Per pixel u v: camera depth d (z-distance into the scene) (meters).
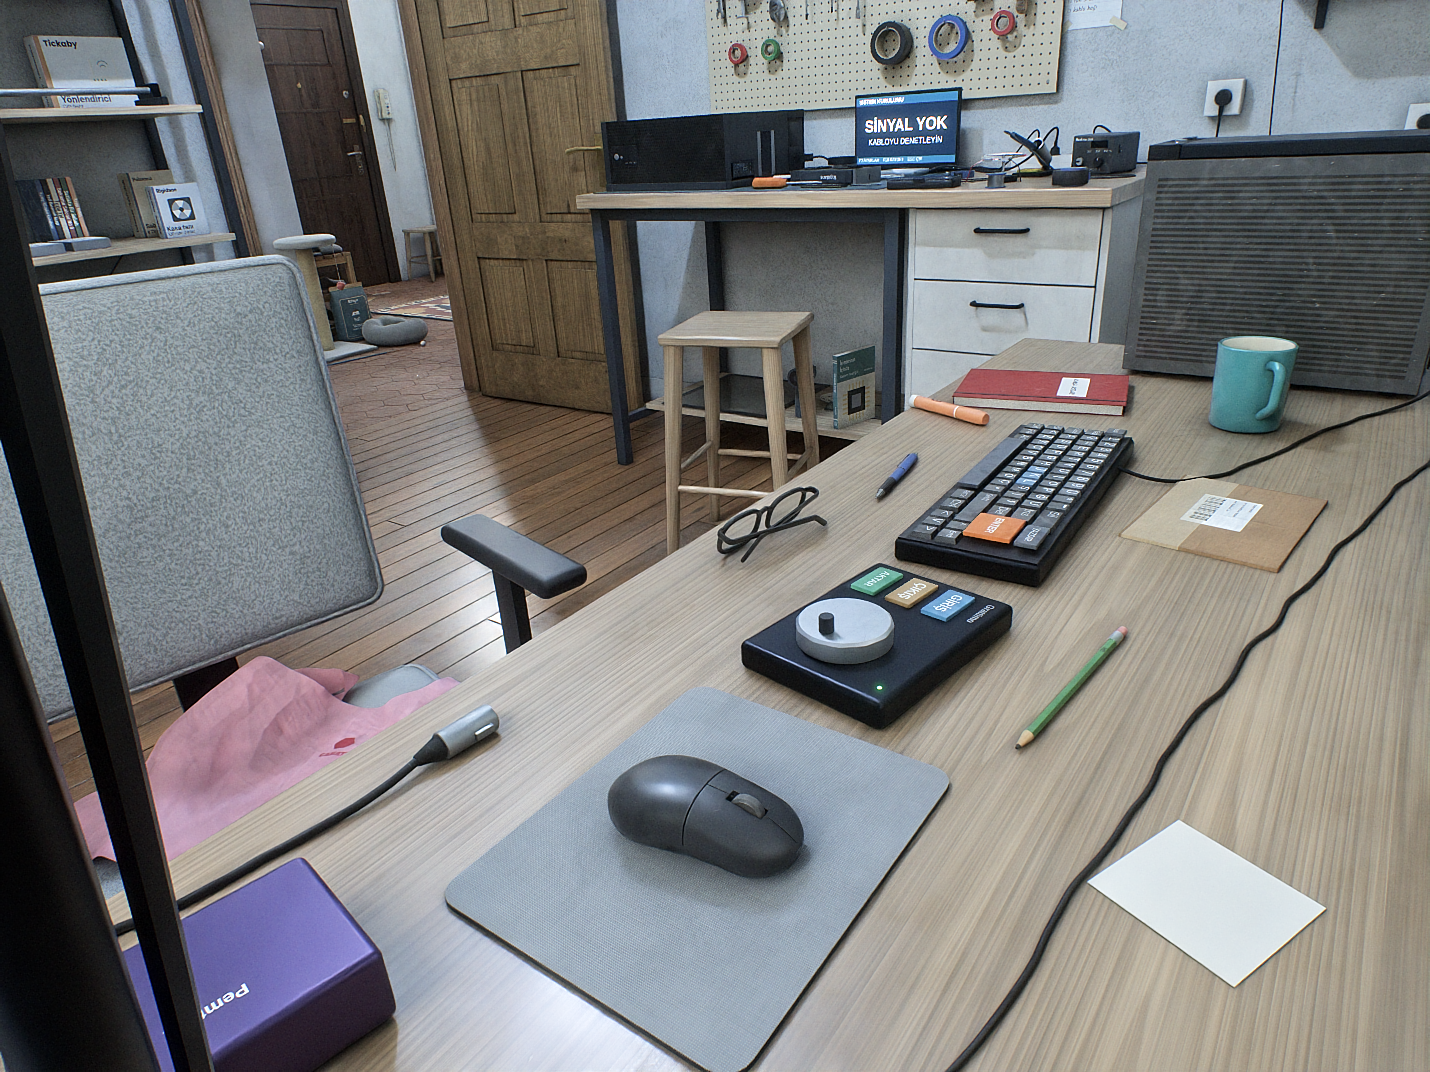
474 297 4.018
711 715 0.608
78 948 0.101
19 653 0.085
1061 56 2.581
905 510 0.910
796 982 0.416
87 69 2.705
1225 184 1.150
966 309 2.332
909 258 2.377
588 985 0.422
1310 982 0.405
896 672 0.609
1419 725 0.561
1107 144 2.294
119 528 0.962
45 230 2.682
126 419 0.945
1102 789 0.526
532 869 0.490
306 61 6.929
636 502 2.918
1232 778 0.528
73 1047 0.106
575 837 0.511
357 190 7.462
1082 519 0.844
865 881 0.469
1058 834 0.496
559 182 3.527
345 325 5.533
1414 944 0.420
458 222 3.903
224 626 1.051
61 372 0.902
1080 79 2.574
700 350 3.710
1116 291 2.227
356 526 1.130
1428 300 1.075
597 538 2.680
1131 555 0.791
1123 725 0.578
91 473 0.934
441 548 2.682
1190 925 0.435
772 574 0.800
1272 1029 0.386
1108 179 2.201
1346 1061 0.371
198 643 1.035
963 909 0.453
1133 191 2.133
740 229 3.395
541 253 3.708
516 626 1.057
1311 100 2.295
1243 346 1.077
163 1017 0.124
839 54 2.910
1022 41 2.594
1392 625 0.665
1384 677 0.608
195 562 1.019
